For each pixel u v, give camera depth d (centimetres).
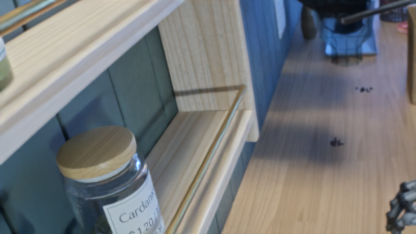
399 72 111.7
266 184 87.8
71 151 33.5
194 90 56.2
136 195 32.8
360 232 69.3
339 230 71.2
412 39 89.9
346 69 121.8
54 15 35.3
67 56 22.7
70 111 38.5
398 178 77.1
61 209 37.8
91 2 35.8
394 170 79.3
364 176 80.7
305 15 144.9
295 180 86.2
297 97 115.3
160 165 48.8
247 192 87.4
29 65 23.4
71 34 27.0
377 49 128.1
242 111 54.2
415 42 87.6
